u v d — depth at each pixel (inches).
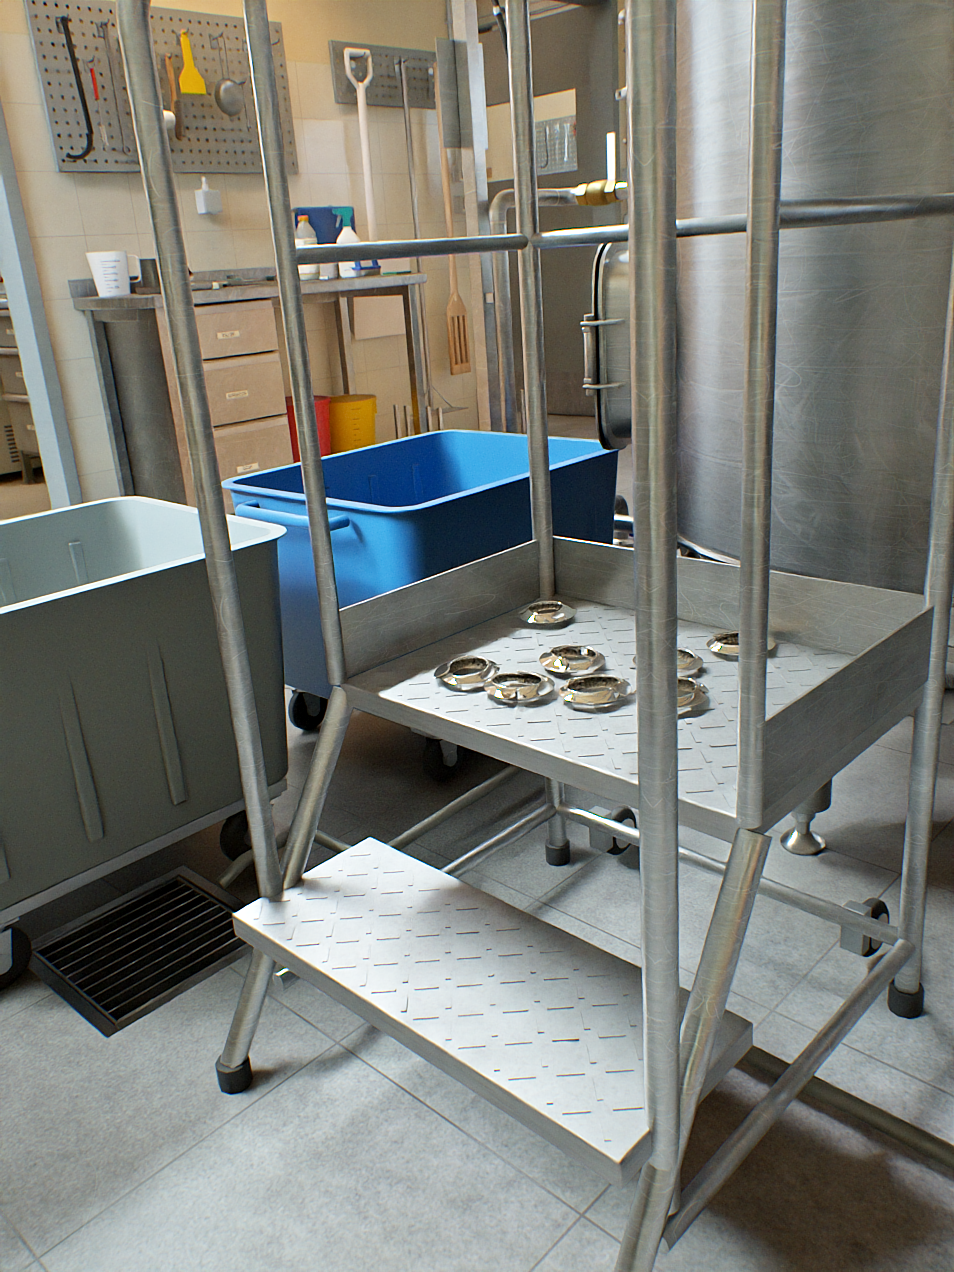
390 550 70.59
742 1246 41.40
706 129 57.43
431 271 188.91
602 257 69.30
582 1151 35.60
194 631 61.93
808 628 51.26
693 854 59.84
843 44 49.23
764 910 61.64
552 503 79.96
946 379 42.55
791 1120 47.03
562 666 50.04
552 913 62.76
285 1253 42.49
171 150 149.52
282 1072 51.95
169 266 40.73
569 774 42.11
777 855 66.98
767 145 28.95
